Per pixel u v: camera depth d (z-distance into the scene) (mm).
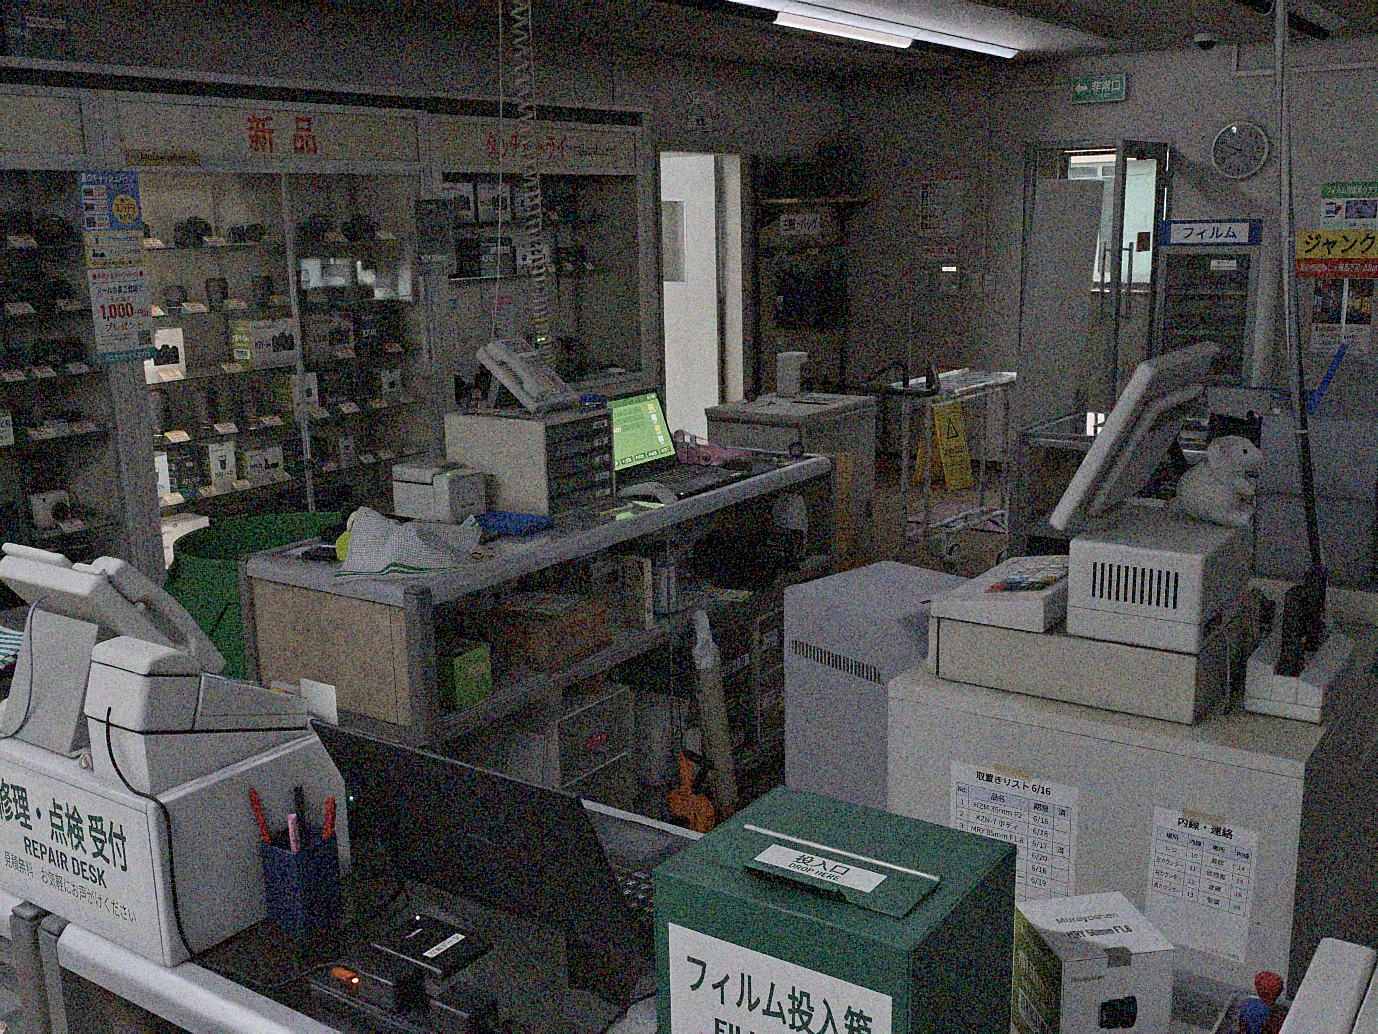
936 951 968
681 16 5947
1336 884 2268
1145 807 2039
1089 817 2093
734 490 3857
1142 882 2064
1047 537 4979
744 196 8140
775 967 1003
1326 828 2114
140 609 1547
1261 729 2014
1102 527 2124
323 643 3088
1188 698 2019
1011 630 2160
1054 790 2117
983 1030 1066
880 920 972
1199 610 1984
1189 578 1981
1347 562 2509
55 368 4382
